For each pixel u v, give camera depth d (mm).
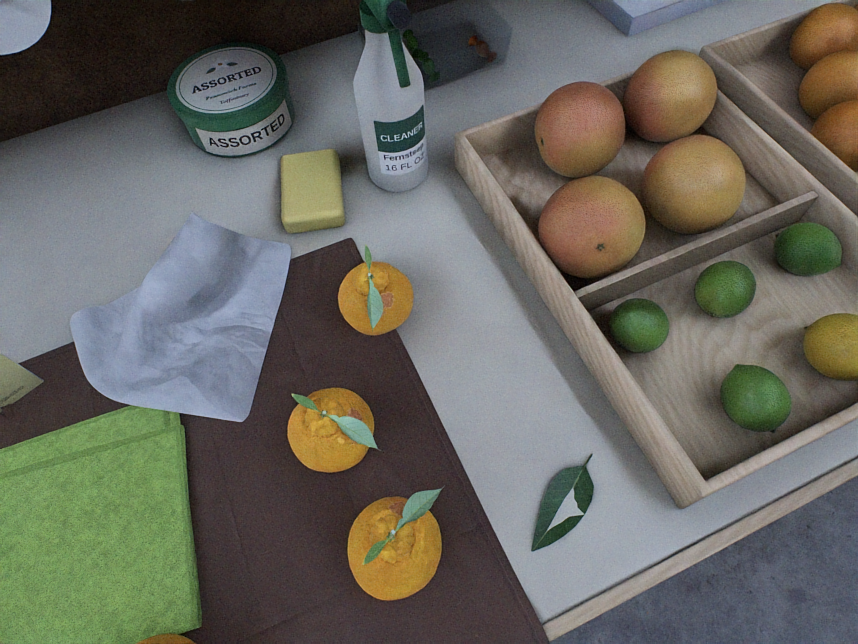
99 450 489
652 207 560
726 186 509
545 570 436
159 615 422
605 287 510
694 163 510
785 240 530
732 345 516
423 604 427
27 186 664
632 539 444
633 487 464
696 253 536
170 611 424
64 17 625
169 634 392
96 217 635
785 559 1229
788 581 1208
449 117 690
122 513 462
